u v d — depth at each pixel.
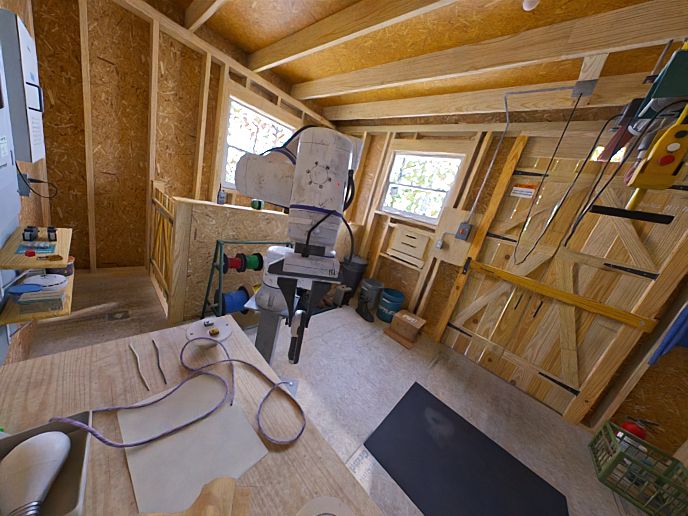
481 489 1.208
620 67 1.460
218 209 1.742
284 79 2.850
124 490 0.314
